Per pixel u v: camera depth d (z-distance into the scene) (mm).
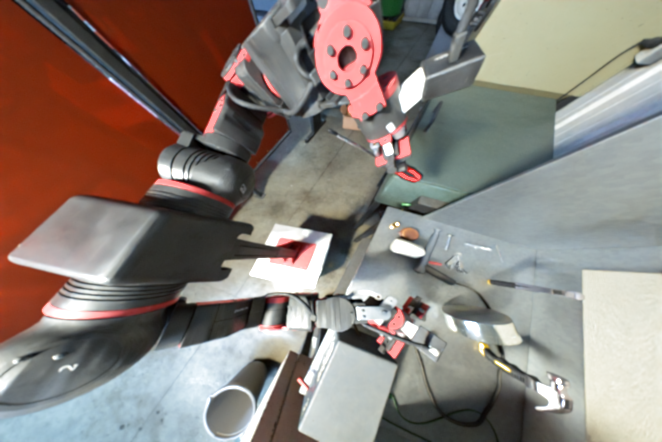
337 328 234
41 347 118
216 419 786
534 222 363
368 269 476
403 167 251
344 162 1703
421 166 493
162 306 176
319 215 1470
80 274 120
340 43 104
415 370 385
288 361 579
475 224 460
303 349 699
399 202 650
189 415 972
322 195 1551
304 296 280
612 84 570
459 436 342
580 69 564
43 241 130
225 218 231
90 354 132
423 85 138
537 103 596
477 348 400
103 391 1021
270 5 982
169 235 150
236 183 214
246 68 171
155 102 608
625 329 287
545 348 372
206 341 197
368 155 1735
